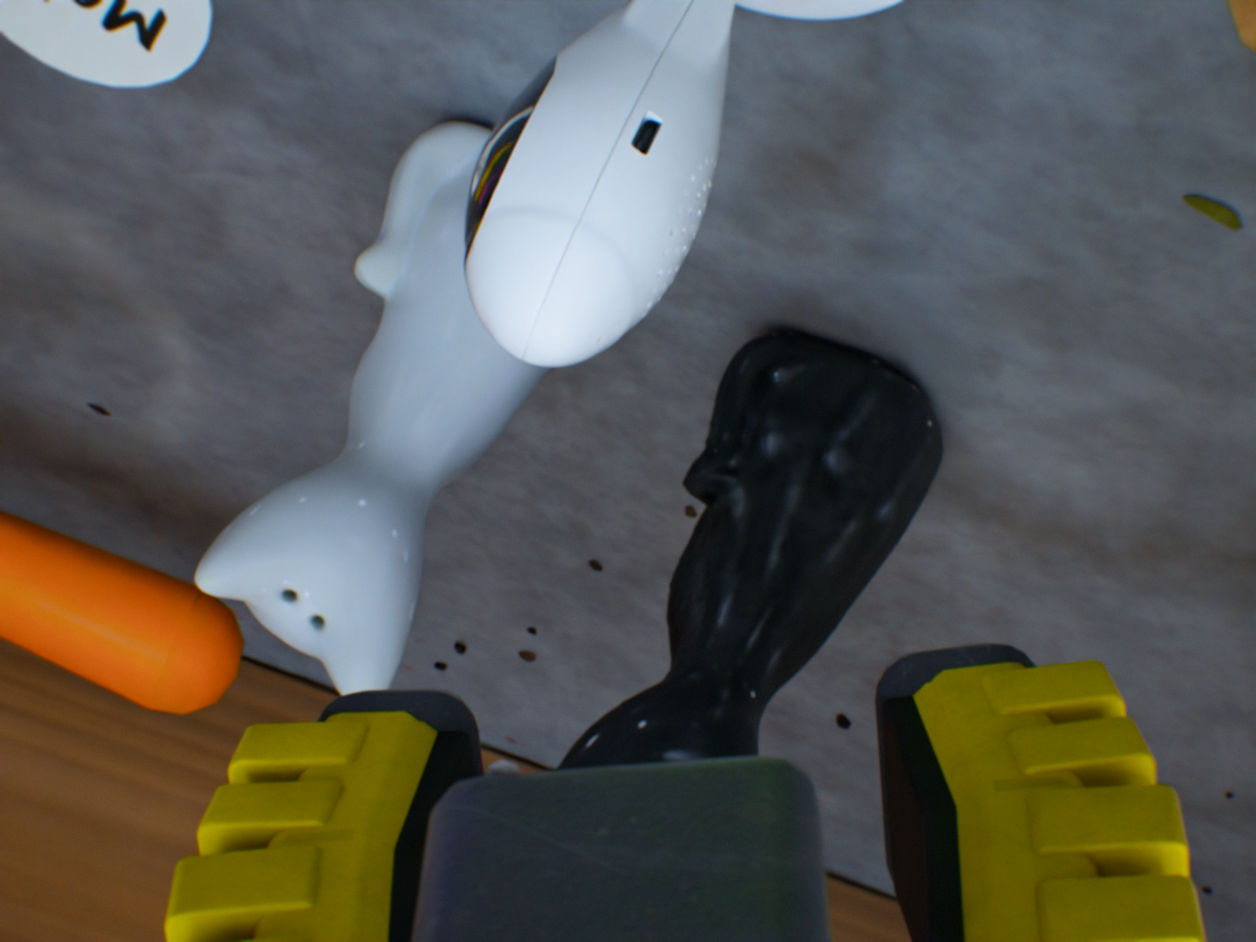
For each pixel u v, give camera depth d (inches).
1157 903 9.66
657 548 27.37
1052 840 10.05
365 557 22.32
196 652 26.72
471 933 7.13
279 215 25.97
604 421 26.44
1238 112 22.04
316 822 10.61
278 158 25.50
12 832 28.99
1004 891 9.85
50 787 29.32
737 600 23.79
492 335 18.90
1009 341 24.27
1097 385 24.30
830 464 24.04
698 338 25.37
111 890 28.76
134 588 26.79
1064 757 10.53
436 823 7.67
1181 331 23.63
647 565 27.57
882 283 24.28
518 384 23.80
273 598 22.37
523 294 18.55
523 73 23.97
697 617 23.95
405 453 23.07
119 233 26.77
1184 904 9.65
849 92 23.05
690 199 19.07
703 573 24.15
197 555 29.61
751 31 22.95
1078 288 23.66
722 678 23.40
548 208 18.58
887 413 24.39
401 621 22.45
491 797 7.69
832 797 29.04
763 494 24.02
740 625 23.68
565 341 18.67
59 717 29.77
